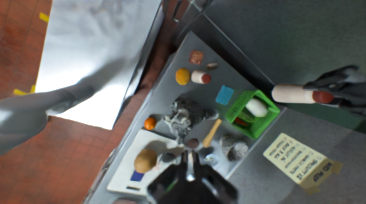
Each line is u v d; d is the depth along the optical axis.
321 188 0.411
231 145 0.579
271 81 0.604
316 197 0.411
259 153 0.626
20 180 1.386
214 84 0.555
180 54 0.473
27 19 0.943
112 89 0.590
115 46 0.530
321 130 0.476
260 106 0.565
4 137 0.260
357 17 0.194
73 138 1.357
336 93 0.205
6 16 0.912
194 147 0.636
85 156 1.469
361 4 0.178
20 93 1.098
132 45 0.544
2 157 1.254
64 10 0.452
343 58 0.270
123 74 0.577
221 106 0.609
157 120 0.552
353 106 0.205
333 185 0.394
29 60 1.033
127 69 0.574
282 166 0.524
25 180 1.400
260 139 0.650
